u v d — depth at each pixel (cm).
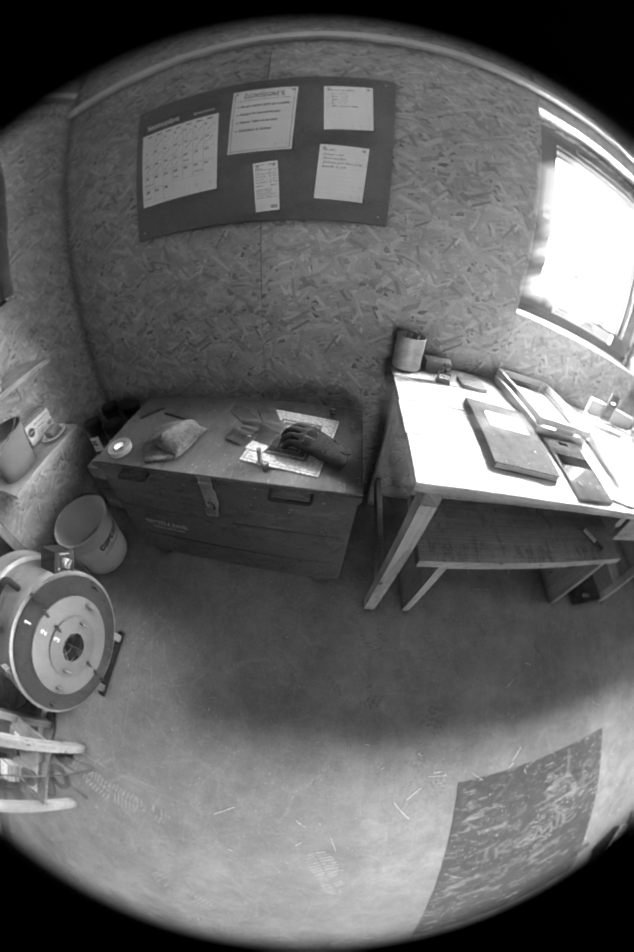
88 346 102.9
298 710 79.8
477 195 48.1
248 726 74.3
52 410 90.5
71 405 101.8
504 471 56.6
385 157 45.0
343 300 85.4
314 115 34.9
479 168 40.0
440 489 53.5
